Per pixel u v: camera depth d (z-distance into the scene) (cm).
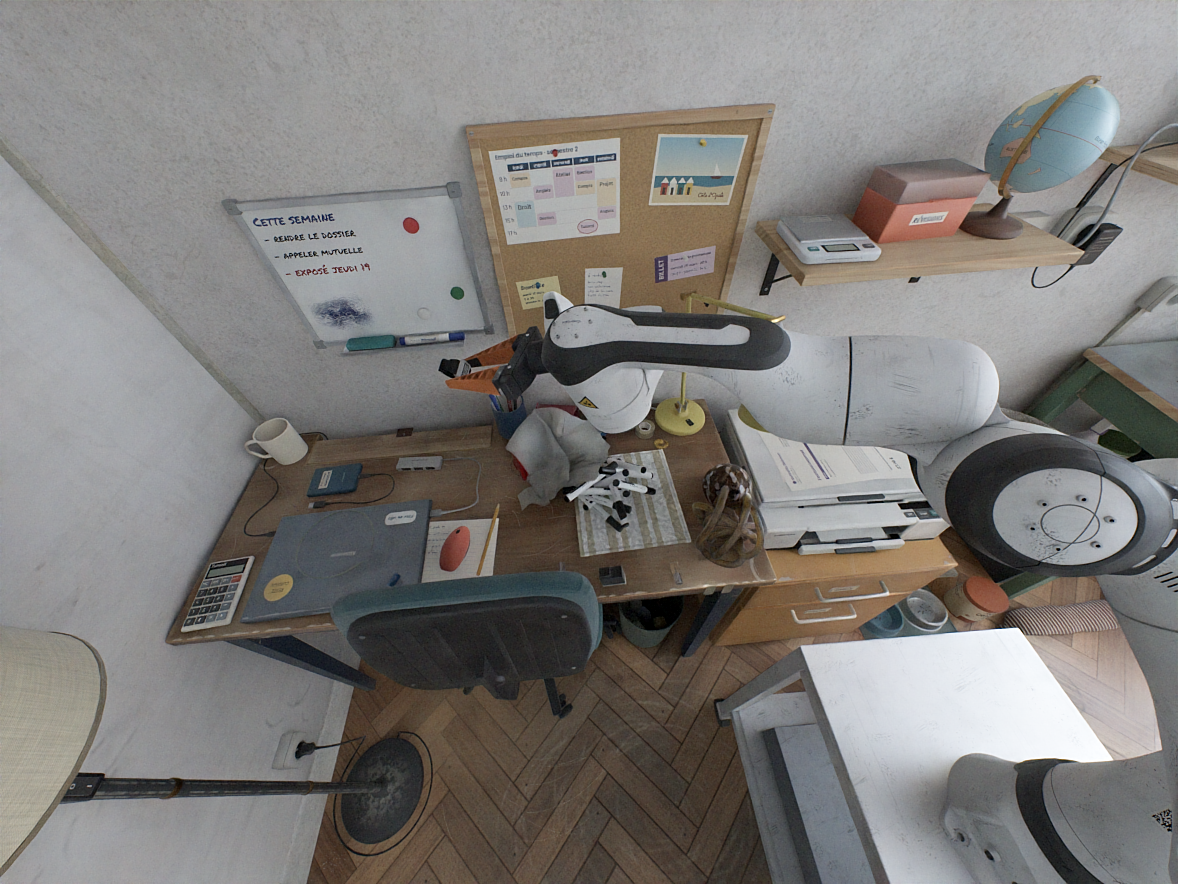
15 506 58.6
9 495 58.1
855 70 62.2
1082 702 123.4
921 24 58.9
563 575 59.2
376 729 126.4
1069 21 60.0
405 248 75.3
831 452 96.0
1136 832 38.5
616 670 134.1
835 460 94.5
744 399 40.7
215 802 84.5
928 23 58.9
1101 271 93.2
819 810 87.2
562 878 104.2
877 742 61.1
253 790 72.4
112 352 73.0
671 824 109.8
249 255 74.9
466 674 72.9
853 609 107.5
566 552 83.3
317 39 54.9
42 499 61.6
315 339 87.6
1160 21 60.9
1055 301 98.5
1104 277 94.5
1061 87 58.2
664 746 120.7
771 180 72.8
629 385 48.2
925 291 93.2
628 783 115.6
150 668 74.5
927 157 72.2
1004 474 29.1
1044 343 108.7
